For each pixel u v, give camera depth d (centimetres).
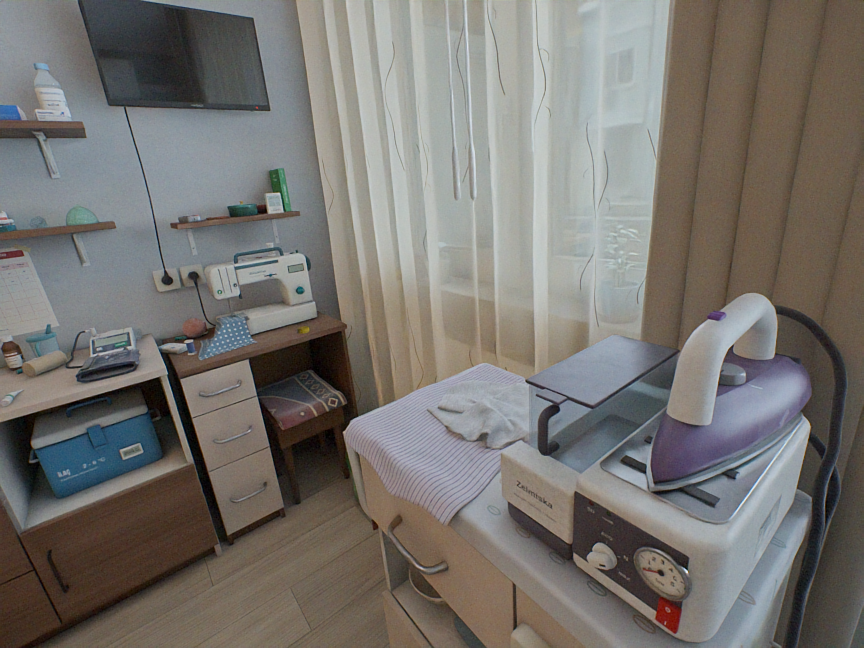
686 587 34.1
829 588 59.5
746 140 53.6
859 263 48.2
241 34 159.1
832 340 51.9
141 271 164.5
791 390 45.3
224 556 157.6
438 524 62.1
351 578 144.1
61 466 129.4
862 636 85.8
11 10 130.2
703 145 57.1
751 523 36.9
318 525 168.5
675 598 35.2
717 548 33.5
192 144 166.3
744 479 39.4
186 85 151.9
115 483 136.4
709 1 52.7
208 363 142.2
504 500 56.7
